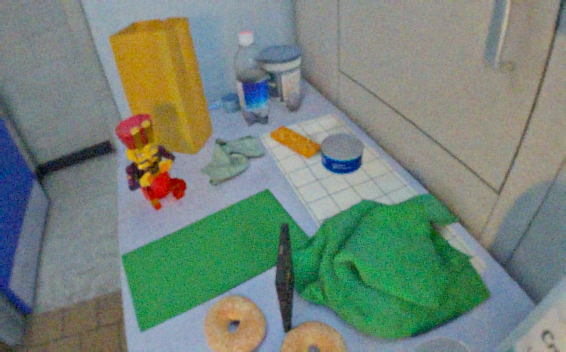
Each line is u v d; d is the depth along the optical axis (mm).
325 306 438
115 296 1453
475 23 374
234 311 420
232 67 933
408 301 402
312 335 385
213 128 812
